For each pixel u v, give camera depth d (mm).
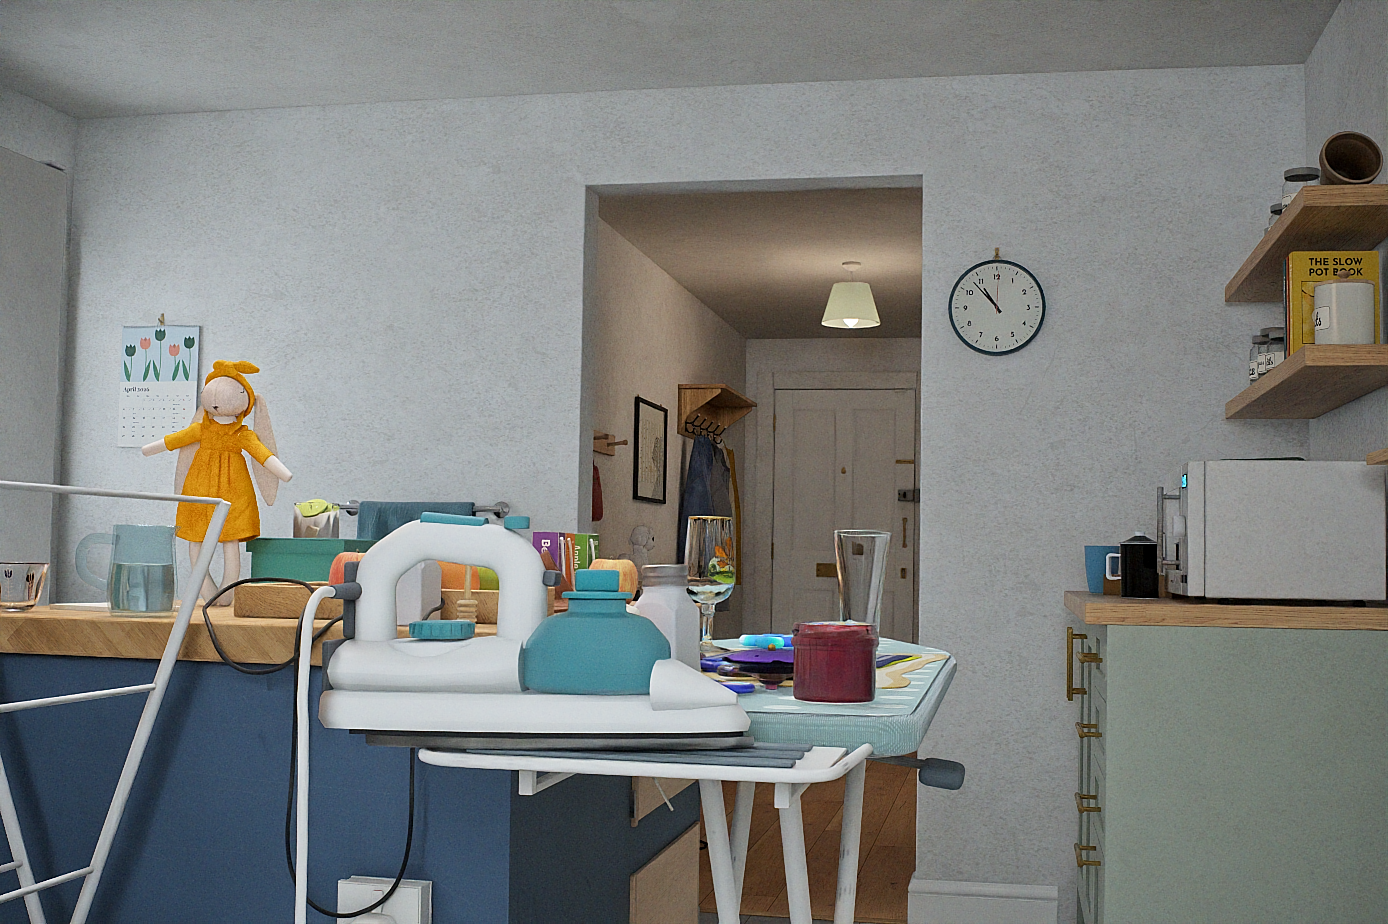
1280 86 3997
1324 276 3073
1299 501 2827
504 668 992
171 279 4617
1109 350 4047
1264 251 3288
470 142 4447
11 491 3335
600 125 4370
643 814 2003
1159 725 2797
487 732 975
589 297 4418
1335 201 2831
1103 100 4088
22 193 3361
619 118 4360
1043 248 4098
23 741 1602
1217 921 2755
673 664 990
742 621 9254
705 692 977
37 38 3955
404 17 3783
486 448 4381
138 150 4668
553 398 4349
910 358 9144
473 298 4416
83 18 3802
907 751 1050
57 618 1569
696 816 2372
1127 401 4030
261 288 4554
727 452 8191
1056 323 4079
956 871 4047
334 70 4213
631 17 3762
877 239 6351
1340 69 3540
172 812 1562
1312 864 2728
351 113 4529
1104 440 4036
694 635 1319
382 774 1518
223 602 1935
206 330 4583
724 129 4295
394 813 1513
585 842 1754
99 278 4668
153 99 4501
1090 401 4049
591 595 999
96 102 4535
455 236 4439
